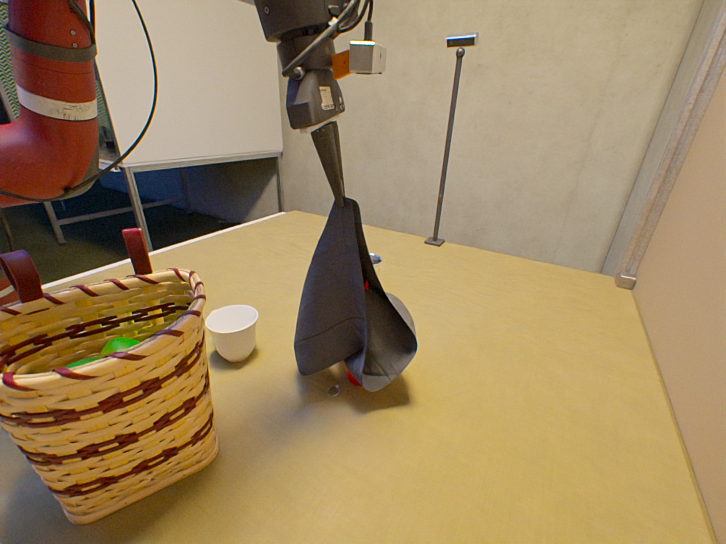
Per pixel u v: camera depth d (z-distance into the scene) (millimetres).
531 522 384
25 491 397
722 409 424
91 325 403
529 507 398
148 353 299
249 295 834
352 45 313
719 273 519
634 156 1745
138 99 1874
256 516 380
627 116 1705
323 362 508
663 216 846
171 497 396
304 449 458
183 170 3722
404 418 510
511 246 2233
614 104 1715
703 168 688
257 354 633
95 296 391
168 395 344
